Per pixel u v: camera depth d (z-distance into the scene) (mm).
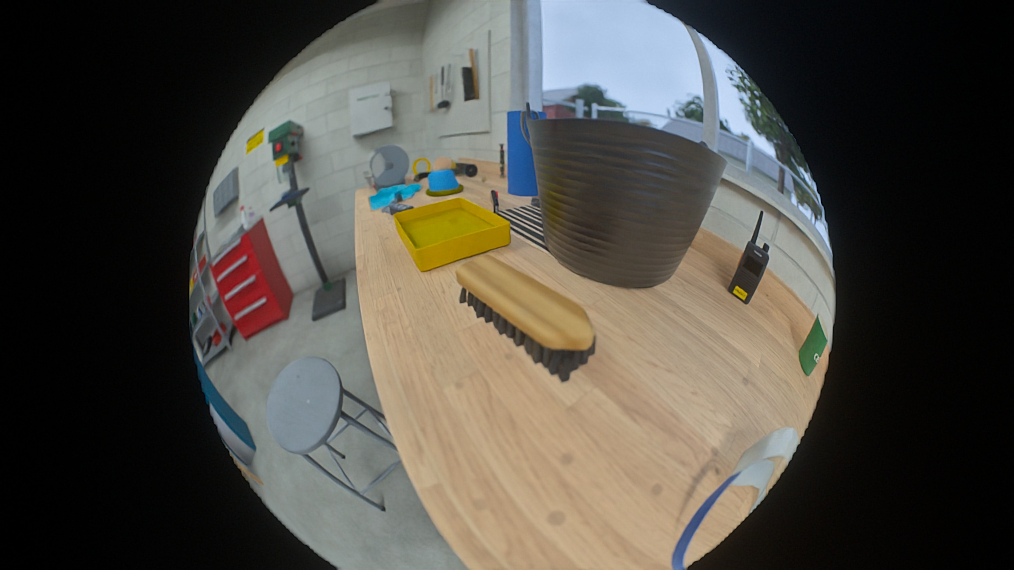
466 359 245
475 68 810
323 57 656
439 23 841
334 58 769
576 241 321
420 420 188
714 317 284
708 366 218
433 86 1290
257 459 484
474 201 691
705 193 215
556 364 222
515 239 469
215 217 675
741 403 166
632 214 249
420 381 221
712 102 284
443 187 751
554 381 223
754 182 299
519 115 567
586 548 95
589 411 196
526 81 752
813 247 152
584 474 149
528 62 679
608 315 296
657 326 277
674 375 216
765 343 226
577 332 206
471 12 593
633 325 280
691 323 277
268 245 1341
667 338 260
